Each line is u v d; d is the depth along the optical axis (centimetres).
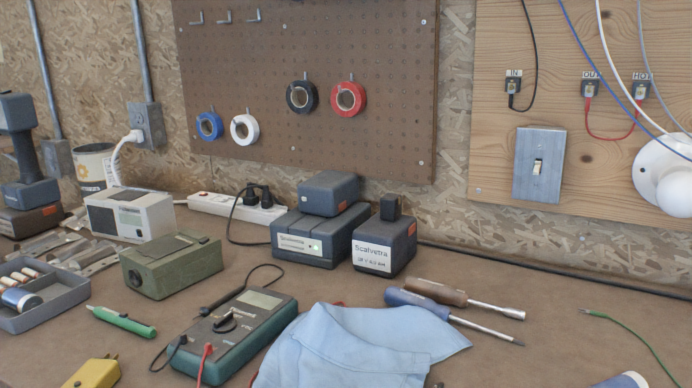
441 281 80.8
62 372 62.3
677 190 59.0
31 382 60.7
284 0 93.1
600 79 71.5
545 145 73.1
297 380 57.8
